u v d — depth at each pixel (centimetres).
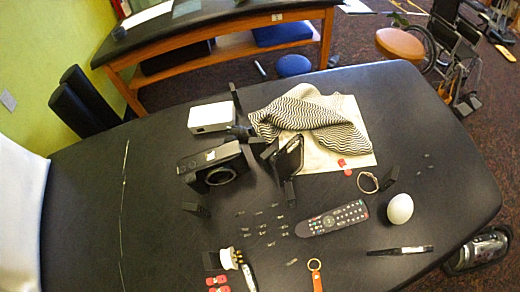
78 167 49.1
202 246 41.0
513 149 140.9
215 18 108.2
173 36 109.7
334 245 42.3
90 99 74.8
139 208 44.5
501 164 132.3
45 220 34.3
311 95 66.1
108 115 89.9
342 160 53.4
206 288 35.4
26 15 30.2
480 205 45.0
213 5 115.3
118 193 46.1
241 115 62.6
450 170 52.1
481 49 251.3
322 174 52.2
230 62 197.1
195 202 47.0
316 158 54.7
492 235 80.5
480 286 79.5
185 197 47.6
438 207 46.0
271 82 71.4
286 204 47.8
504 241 74.3
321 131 57.8
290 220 45.6
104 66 99.3
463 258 76.3
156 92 175.4
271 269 39.1
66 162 49.5
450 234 41.6
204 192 47.3
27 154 34.8
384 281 36.9
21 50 33.2
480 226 41.8
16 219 19.9
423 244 41.0
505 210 108.2
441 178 50.8
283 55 202.7
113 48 95.5
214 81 181.4
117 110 137.0
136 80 138.6
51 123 61.0
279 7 116.2
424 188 49.4
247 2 114.8
